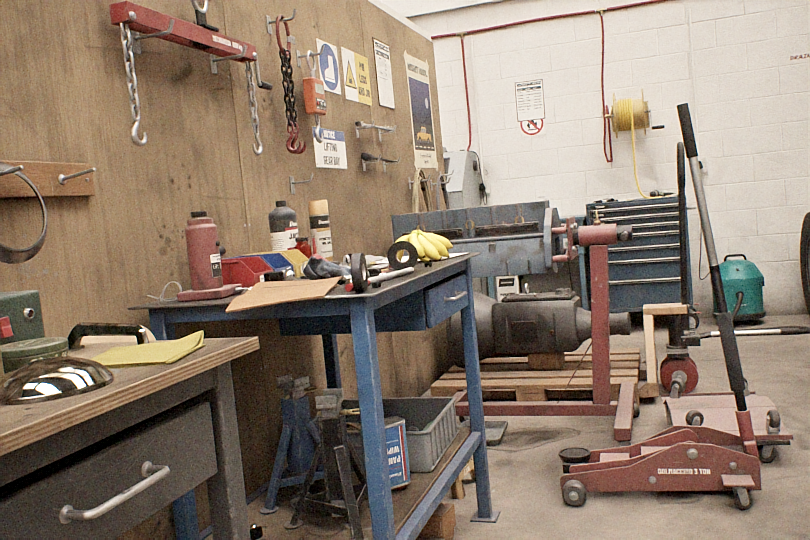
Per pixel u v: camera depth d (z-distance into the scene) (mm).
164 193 1892
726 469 2415
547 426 3407
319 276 1862
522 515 2479
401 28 3842
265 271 1935
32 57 1512
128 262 1746
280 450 1972
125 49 1695
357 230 3099
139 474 880
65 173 1552
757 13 5374
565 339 3799
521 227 3104
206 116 2094
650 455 2505
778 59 5363
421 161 4019
